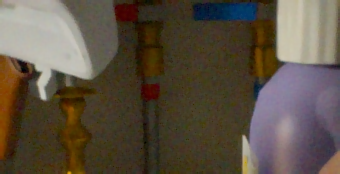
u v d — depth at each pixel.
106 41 0.563
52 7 0.523
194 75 0.913
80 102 0.774
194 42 0.902
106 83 0.927
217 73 0.909
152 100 0.887
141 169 0.952
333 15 0.444
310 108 0.444
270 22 0.842
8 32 0.575
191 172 0.946
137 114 0.933
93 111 0.938
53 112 0.944
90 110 0.938
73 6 0.524
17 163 0.968
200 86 0.916
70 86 0.772
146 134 0.899
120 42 0.912
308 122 0.444
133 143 0.944
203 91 0.917
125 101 0.931
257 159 0.465
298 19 0.453
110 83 0.927
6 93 0.639
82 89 0.775
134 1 0.859
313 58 0.453
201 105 0.922
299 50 0.456
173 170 0.948
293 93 0.455
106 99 0.933
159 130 0.936
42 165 0.965
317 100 0.444
